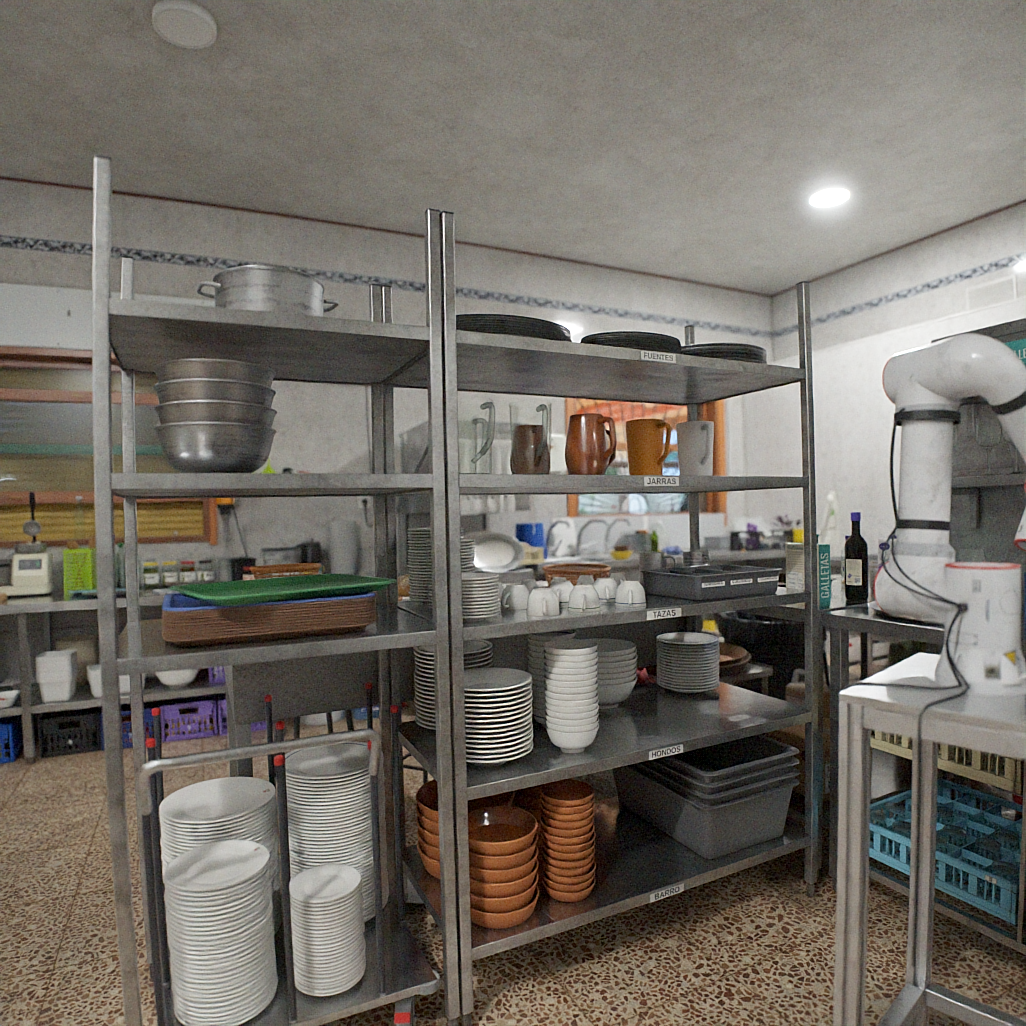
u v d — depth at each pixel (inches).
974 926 63.13
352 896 55.86
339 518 177.39
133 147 135.88
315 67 113.82
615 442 67.74
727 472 236.33
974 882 63.47
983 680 42.46
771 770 74.23
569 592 70.93
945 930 69.26
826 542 204.42
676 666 91.24
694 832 73.72
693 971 65.27
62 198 149.17
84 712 151.24
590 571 101.98
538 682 72.64
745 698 83.36
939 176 154.98
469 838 61.28
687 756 92.98
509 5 100.59
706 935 71.05
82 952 68.68
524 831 65.58
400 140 138.44
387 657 75.56
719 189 162.86
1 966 65.73
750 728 72.60
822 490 209.91
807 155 146.43
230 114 126.42
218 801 63.69
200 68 112.30
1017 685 41.93
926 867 53.49
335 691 76.27
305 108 125.77
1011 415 44.87
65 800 108.38
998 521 81.11
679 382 78.99
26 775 119.16
